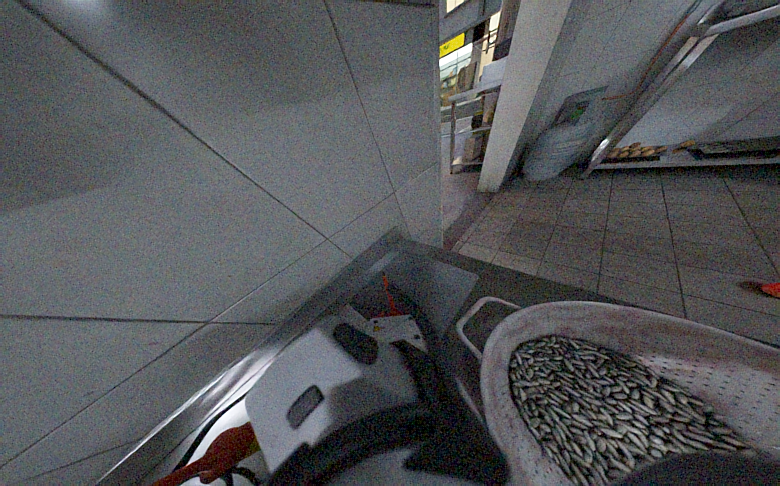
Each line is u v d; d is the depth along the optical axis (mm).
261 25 115
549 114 1170
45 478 139
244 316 205
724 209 719
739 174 831
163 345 157
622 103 974
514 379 150
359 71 174
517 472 93
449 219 1231
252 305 206
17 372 106
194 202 129
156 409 178
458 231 1098
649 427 116
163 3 88
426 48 221
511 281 243
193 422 204
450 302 243
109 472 161
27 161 82
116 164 99
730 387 109
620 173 1090
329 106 168
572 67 960
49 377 116
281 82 135
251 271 186
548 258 775
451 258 308
